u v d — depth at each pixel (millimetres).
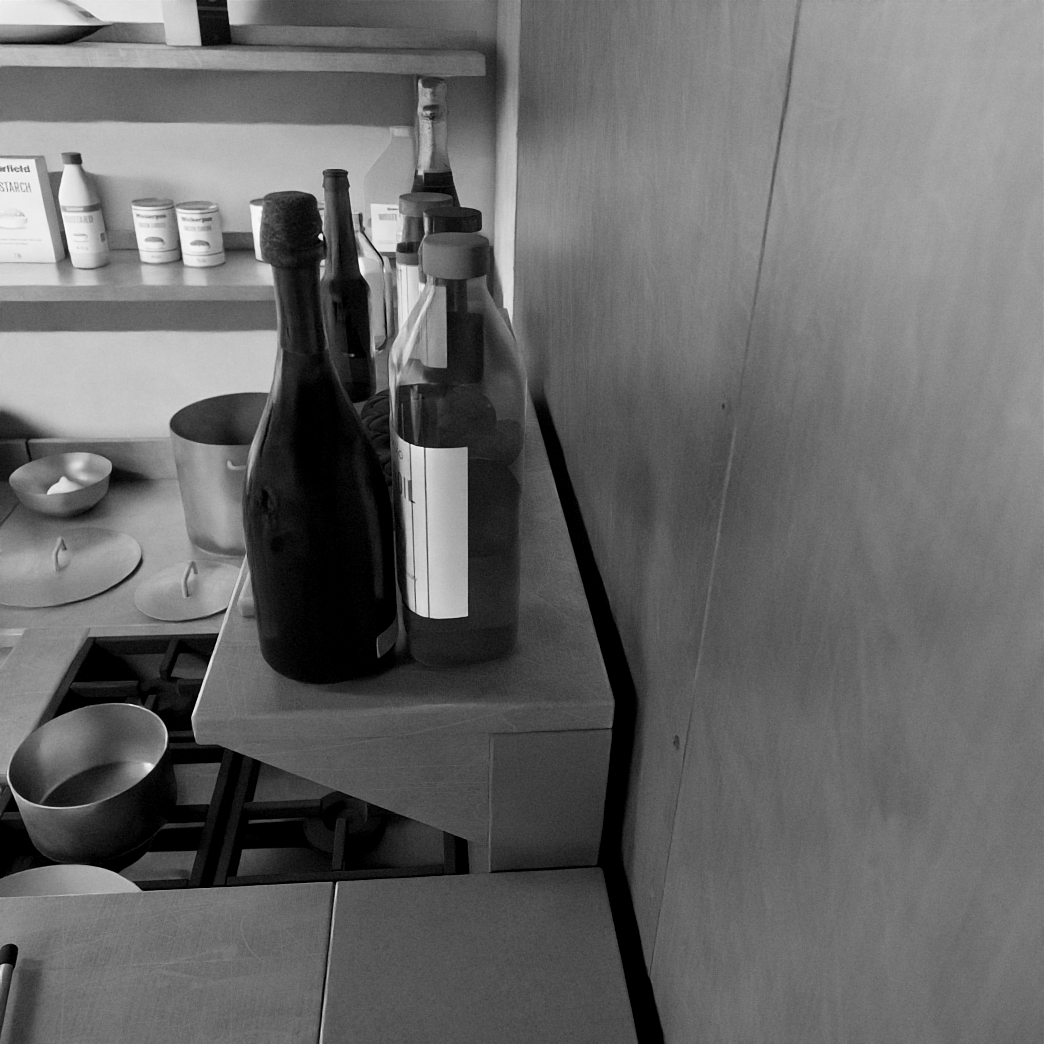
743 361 383
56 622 1602
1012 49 202
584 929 601
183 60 1441
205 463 1704
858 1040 289
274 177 1847
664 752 537
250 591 653
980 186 216
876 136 266
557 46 921
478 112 1823
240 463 1702
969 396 223
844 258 289
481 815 629
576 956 583
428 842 1432
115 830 1105
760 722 374
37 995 548
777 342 347
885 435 265
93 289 1601
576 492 856
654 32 525
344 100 1789
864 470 279
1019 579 205
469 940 591
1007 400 208
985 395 216
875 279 269
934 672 241
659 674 546
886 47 259
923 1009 249
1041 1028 199
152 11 1685
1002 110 207
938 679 239
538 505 818
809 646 323
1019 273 202
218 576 1721
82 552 1780
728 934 421
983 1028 221
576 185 820
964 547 226
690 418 469
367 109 1801
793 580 337
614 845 700
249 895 616
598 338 726
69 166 1624
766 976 372
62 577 1701
